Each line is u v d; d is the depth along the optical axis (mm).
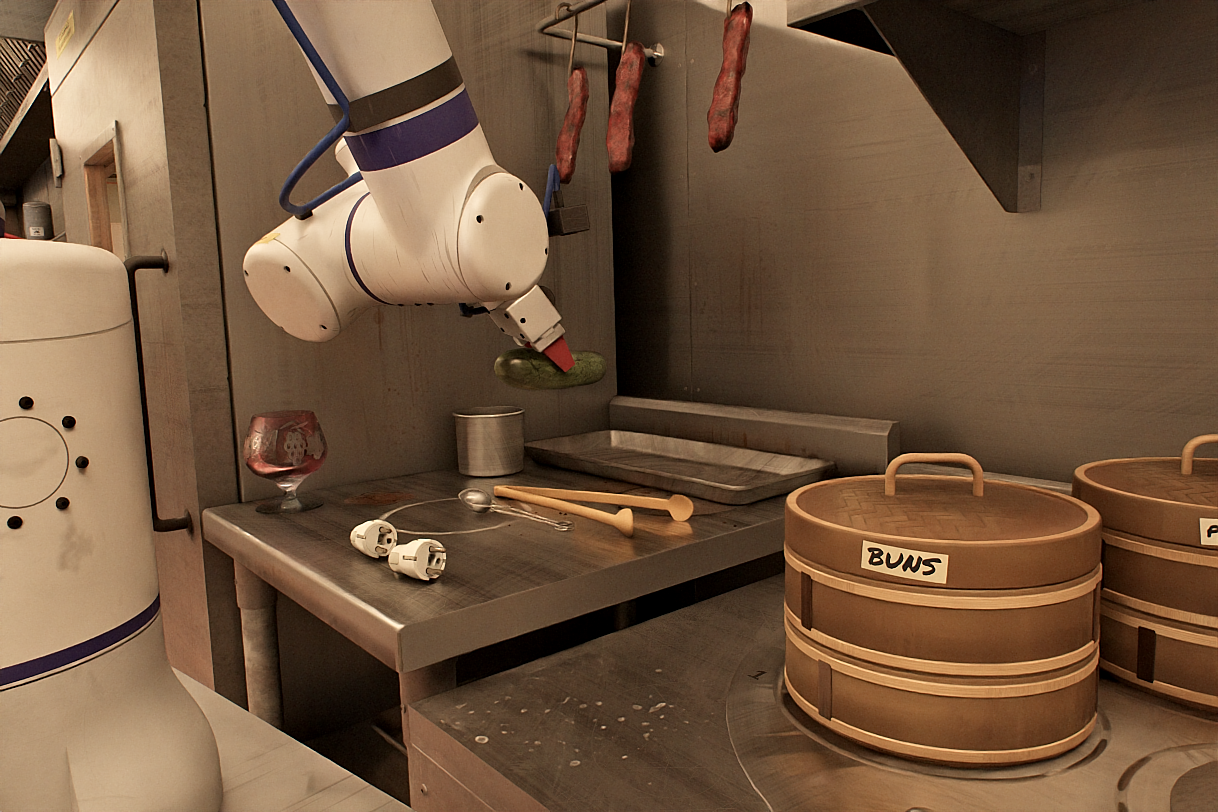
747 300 1348
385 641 670
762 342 1333
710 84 1363
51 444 348
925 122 1091
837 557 555
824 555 564
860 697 552
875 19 804
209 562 1095
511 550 843
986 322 1056
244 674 1133
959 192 1066
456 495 1098
